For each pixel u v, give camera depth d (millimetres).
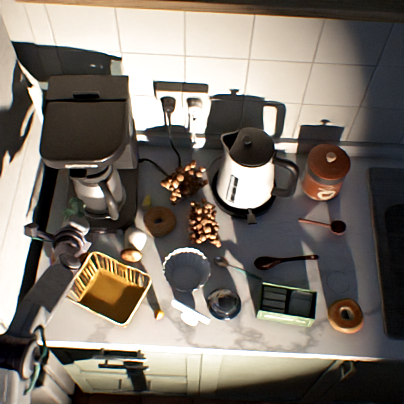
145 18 1255
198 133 1618
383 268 1479
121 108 1294
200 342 1371
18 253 1408
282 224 1537
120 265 1388
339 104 1480
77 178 1256
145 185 1585
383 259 1492
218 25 1264
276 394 1984
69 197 1517
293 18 1237
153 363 1670
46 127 1261
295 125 1568
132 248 1439
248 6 965
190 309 1344
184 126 1591
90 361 1682
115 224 1482
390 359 1370
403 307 1605
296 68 1371
